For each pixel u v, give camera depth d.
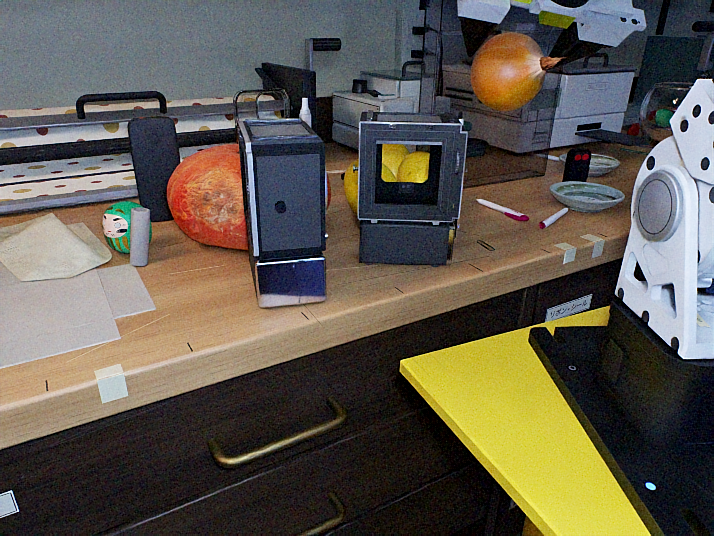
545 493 0.306
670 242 0.303
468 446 0.350
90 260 0.546
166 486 0.474
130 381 0.396
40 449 0.402
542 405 0.375
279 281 0.465
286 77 0.884
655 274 0.318
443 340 0.590
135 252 0.546
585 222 0.694
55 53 0.829
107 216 0.556
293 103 0.881
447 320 0.581
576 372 0.394
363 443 0.587
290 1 0.978
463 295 0.549
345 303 0.491
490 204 0.737
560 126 1.032
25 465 0.401
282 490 0.550
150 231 0.580
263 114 0.868
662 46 1.373
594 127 1.083
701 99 0.277
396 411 0.595
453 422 0.362
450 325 0.587
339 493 0.598
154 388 0.409
